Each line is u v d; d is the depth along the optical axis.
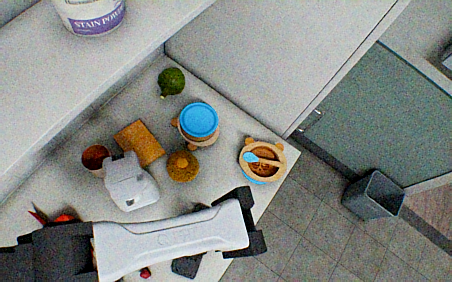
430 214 1.963
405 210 1.937
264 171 0.852
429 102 1.125
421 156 1.374
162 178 0.805
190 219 0.315
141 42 0.451
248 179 0.850
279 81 0.736
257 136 0.918
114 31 0.451
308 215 1.793
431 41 0.937
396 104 1.247
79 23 0.403
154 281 0.693
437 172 1.378
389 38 1.038
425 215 1.951
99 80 0.409
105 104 0.866
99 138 0.818
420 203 1.985
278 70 0.707
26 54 0.405
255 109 0.908
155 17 0.479
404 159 1.470
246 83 0.831
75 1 0.361
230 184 0.835
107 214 0.737
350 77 1.303
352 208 1.812
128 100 0.886
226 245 0.322
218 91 0.966
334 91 1.433
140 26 0.465
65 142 0.793
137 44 0.448
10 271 0.251
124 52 0.438
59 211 0.715
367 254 1.754
